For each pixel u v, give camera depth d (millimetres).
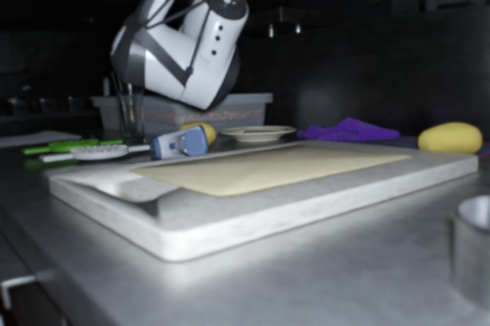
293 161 530
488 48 802
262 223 331
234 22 639
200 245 298
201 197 382
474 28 817
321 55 1127
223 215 324
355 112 1067
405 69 948
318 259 288
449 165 503
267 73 1296
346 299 232
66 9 5867
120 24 6605
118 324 218
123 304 235
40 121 5038
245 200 366
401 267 270
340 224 359
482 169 568
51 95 5959
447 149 617
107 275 274
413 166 494
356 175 455
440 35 875
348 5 7536
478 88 830
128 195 447
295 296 238
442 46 875
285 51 1226
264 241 325
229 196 382
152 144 725
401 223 357
